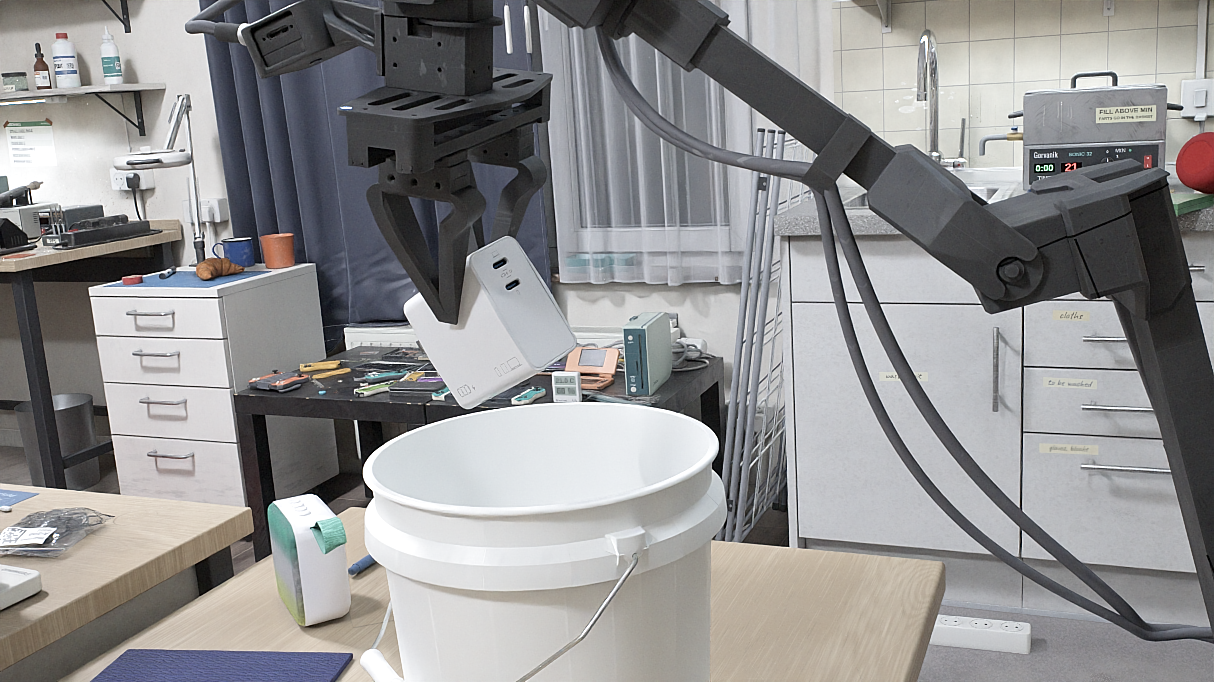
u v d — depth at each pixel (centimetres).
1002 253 47.7
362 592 97.3
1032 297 48.5
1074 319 226.2
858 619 86.9
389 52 56.7
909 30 280.8
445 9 54.9
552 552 59.7
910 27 280.6
